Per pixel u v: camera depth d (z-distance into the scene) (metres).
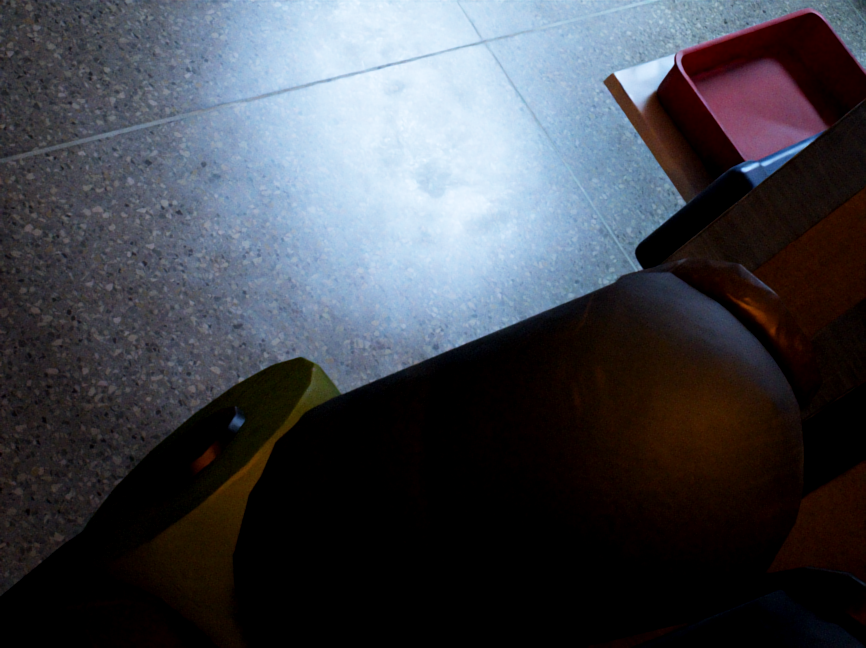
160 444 0.079
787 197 1.049
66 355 1.550
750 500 0.057
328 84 2.038
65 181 1.682
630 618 0.058
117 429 1.533
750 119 1.830
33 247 1.605
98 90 1.790
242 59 1.968
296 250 1.824
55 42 1.796
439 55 2.221
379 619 0.063
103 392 1.549
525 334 0.061
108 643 0.066
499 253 2.037
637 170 2.343
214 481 0.068
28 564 1.394
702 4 2.781
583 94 2.380
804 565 1.159
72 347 1.560
